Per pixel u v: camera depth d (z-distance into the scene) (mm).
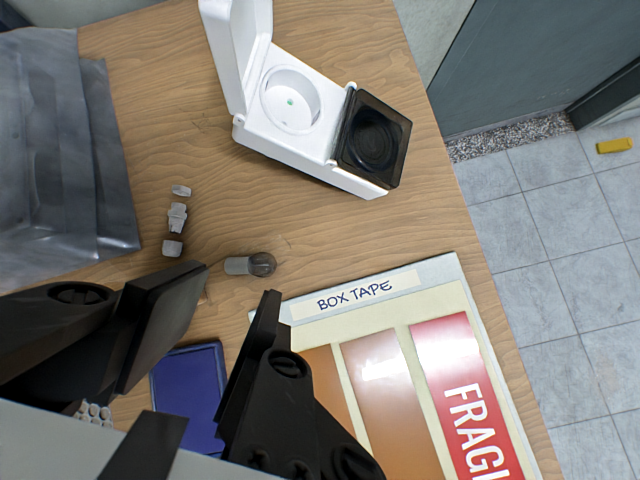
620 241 923
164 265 218
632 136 967
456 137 996
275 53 153
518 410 185
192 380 194
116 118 240
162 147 233
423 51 415
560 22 551
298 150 160
